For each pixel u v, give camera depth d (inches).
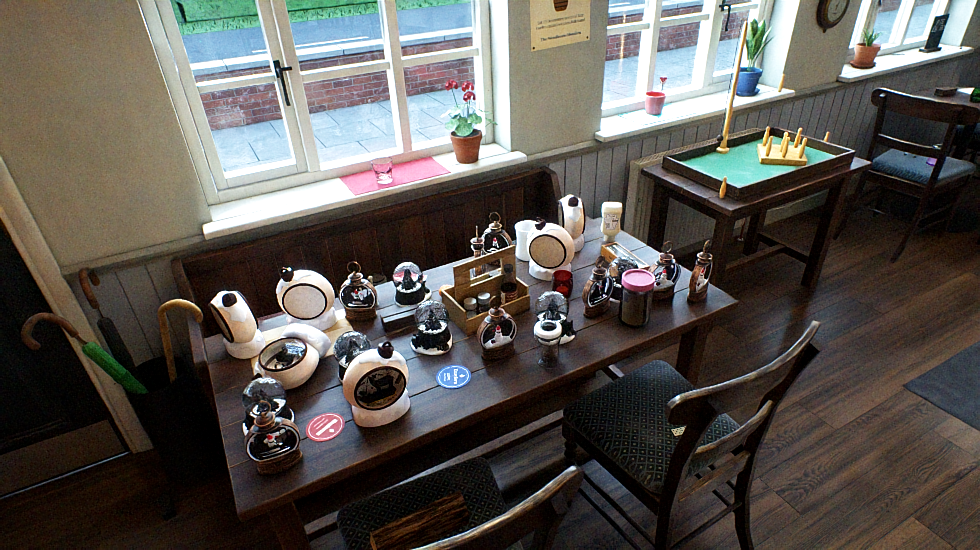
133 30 67.14
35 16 62.47
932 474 82.87
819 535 75.65
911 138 164.37
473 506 59.05
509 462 87.65
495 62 95.95
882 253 134.21
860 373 100.91
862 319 113.69
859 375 100.50
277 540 78.15
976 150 146.31
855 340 108.42
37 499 85.36
